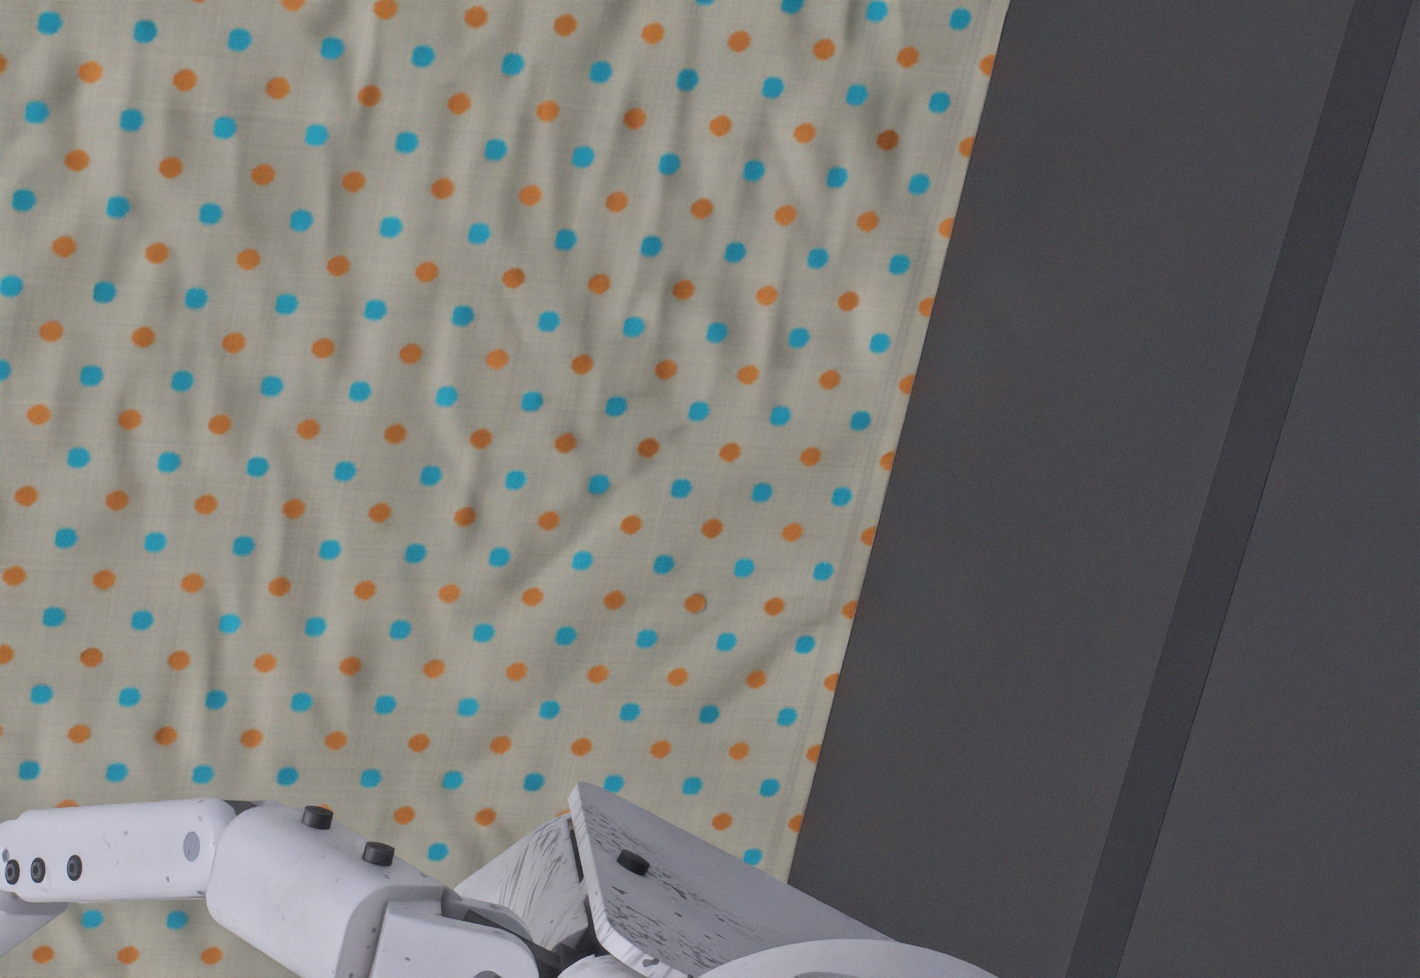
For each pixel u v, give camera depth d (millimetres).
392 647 1367
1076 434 1257
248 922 514
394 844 1406
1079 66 1268
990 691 1307
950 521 1343
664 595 1390
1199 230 1186
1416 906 1054
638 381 1346
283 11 1246
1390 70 1087
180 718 1356
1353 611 1092
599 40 1283
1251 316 1154
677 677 1408
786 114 1315
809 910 563
